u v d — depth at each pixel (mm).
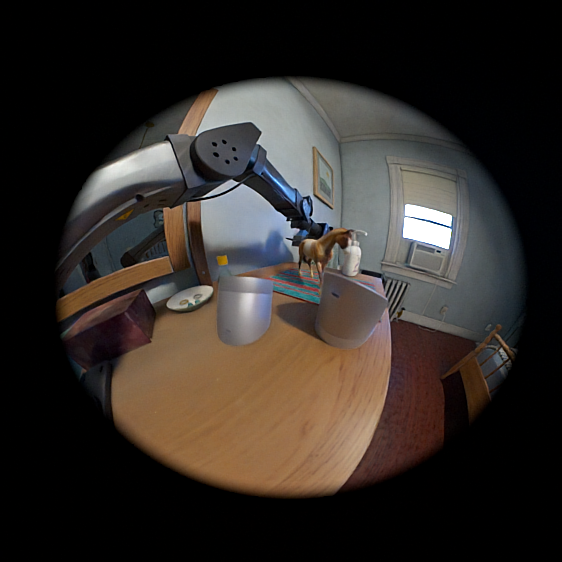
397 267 1043
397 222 842
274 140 223
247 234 388
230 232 332
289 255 637
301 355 112
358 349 113
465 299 490
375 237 1088
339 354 110
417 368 504
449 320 684
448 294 671
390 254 1045
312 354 113
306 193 562
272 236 491
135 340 65
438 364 424
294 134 249
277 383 80
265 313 143
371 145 437
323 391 71
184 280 260
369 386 67
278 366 98
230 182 242
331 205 845
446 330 711
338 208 1075
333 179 737
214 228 283
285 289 265
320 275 223
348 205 1094
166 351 84
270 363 101
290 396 68
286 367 97
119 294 102
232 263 381
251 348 118
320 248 211
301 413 52
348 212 1139
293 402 62
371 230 1081
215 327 144
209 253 301
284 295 246
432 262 698
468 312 455
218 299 130
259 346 122
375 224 1020
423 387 321
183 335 117
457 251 468
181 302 184
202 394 55
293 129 218
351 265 361
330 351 115
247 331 123
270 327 154
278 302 219
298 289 266
